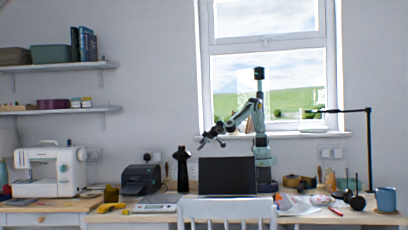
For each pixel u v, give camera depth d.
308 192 2.132
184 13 2.439
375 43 2.274
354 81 2.300
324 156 2.305
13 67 2.402
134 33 2.494
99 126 2.555
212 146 2.445
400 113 2.269
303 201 1.933
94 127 2.560
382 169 2.296
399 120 2.271
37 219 2.031
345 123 2.317
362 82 2.293
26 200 2.119
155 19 2.469
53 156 2.219
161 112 2.487
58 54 2.377
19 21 2.610
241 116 1.920
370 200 1.926
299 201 1.801
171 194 2.066
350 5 2.287
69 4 2.552
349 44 2.296
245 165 2.085
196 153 2.463
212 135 1.951
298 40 2.499
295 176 2.291
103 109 2.325
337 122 2.482
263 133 2.139
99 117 2.553
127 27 2.499
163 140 2.493
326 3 2.465
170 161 2.491
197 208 1.517
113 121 2.539
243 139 2.413
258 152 2.184
